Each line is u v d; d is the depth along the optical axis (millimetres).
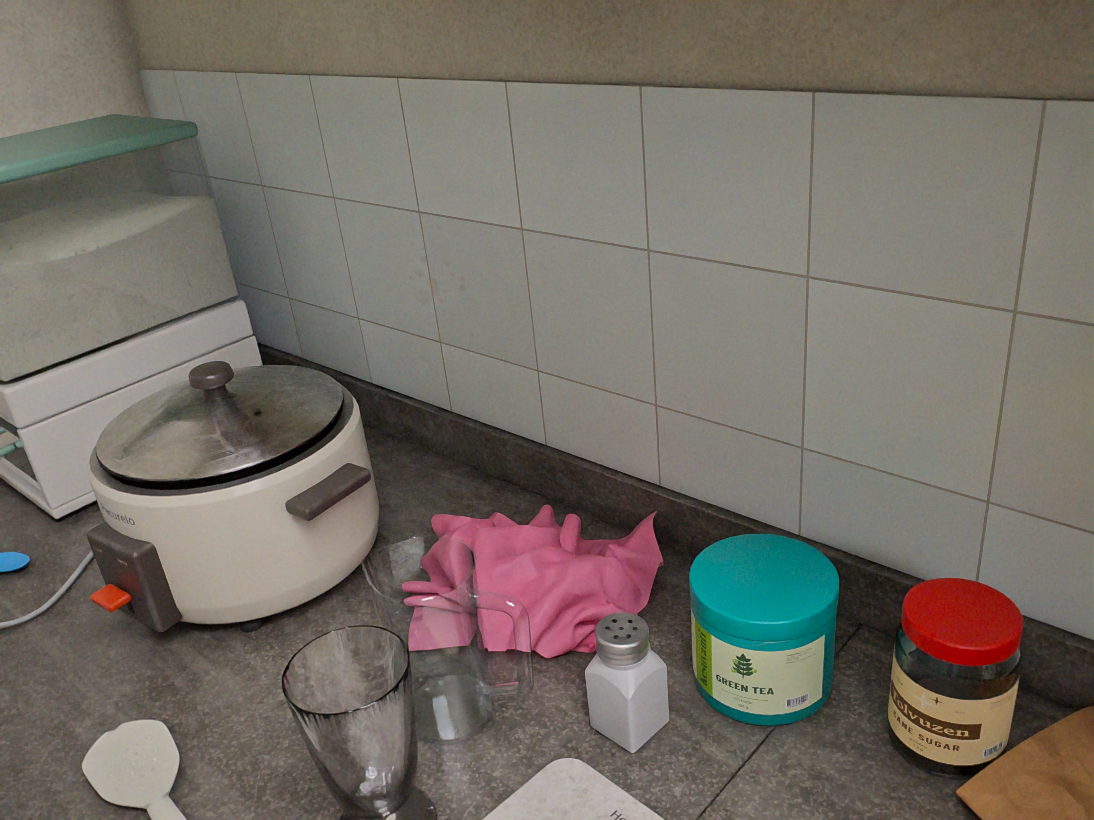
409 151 973
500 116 867
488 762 720
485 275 972
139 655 872
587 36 775
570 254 879
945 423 694
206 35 1148
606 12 753
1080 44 547
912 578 768
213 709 800
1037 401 641
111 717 804
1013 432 662
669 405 873
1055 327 614
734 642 695
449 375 1087
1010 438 665
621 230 826
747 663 698
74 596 965
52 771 756
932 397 692
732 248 756
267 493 823
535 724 749
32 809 724
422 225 1008
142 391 1125
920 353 684
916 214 645
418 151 963
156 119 1129
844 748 698
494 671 807
